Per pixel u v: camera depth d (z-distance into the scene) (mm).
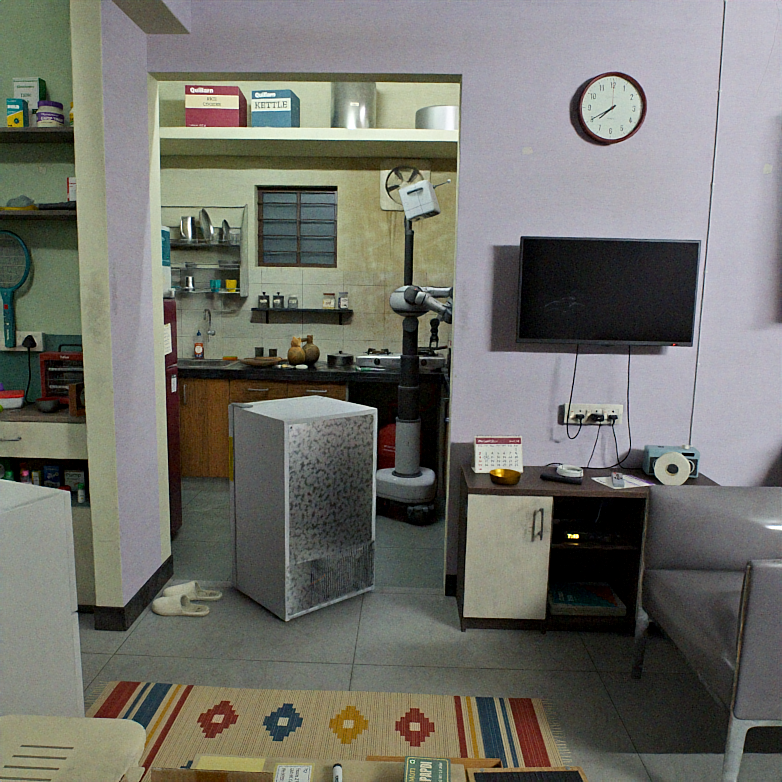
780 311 2811
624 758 1972
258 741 2015
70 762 1182
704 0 2639
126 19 2529
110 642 2566
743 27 2650
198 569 3259
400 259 4822
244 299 4898
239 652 2521
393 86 4647
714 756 1981
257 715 2140
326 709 2180
